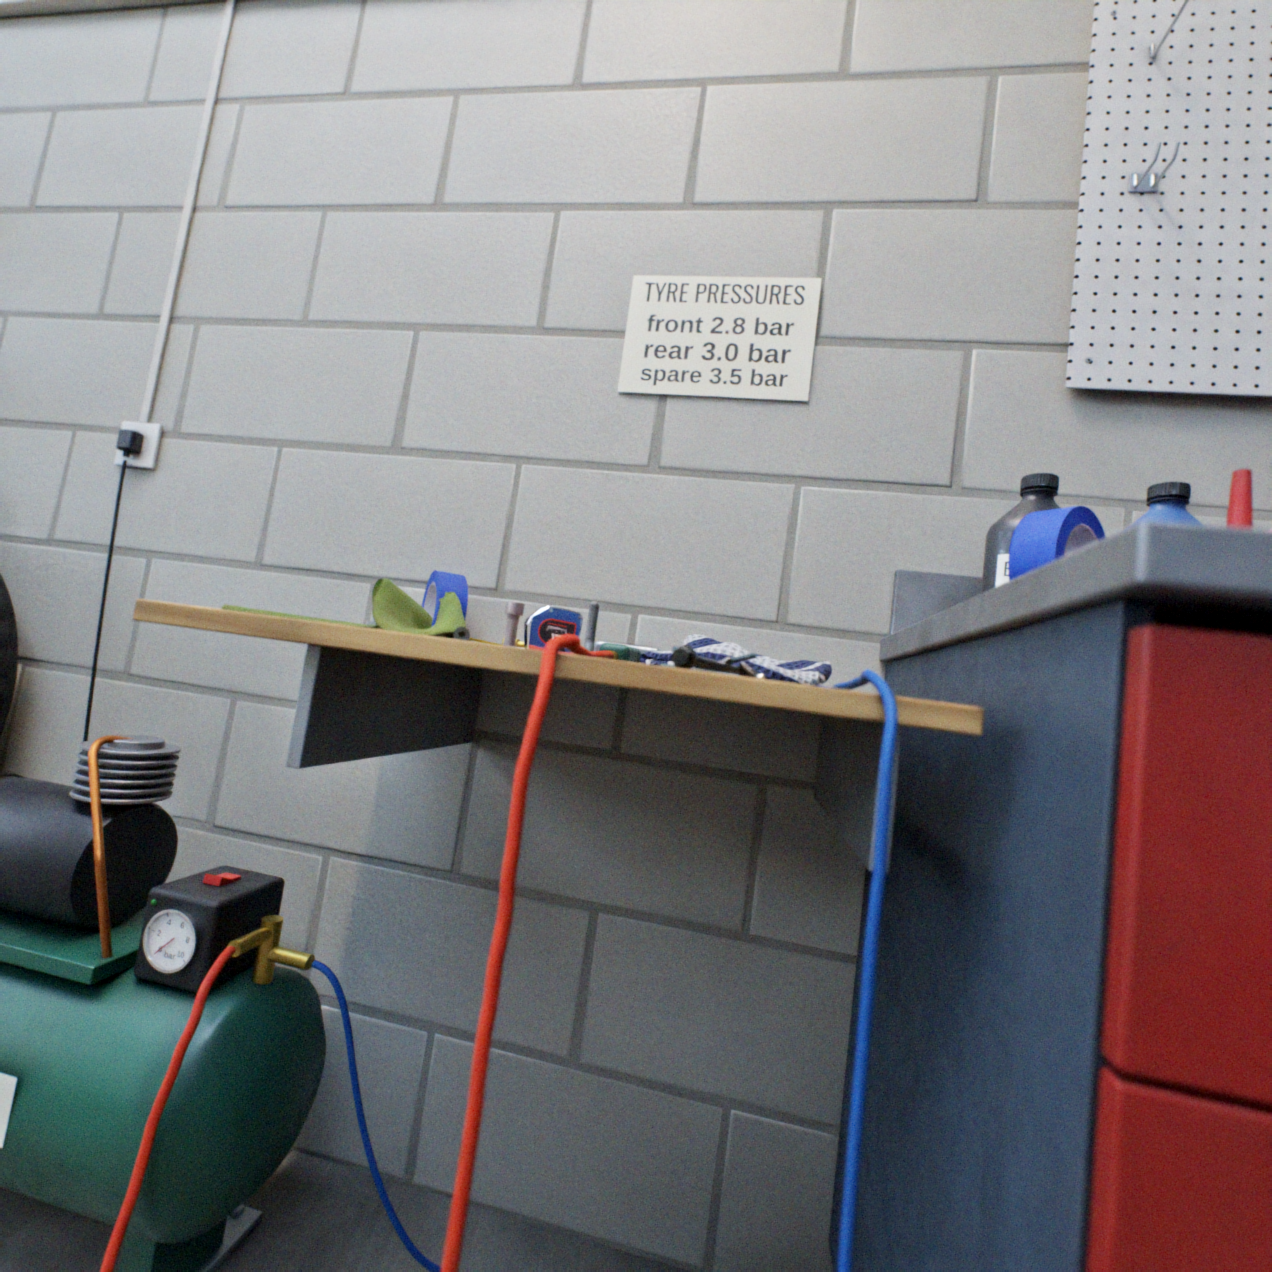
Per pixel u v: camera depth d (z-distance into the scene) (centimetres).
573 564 105.1
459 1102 98.6
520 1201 95.5
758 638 98.6
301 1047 81.3
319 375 117.6
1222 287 90.3
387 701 77.7
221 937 77.3
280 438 117.6
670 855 97.3
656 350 106.1
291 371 118.8
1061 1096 36.1
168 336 124.6
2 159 137.4
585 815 100.2
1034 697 45.2
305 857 107.6
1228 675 32.9
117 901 84.8
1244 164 91.6
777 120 107.4
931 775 66.5
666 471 104.2
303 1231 88.7
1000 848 47.8
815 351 102.0
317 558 113.4
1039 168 99.0
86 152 133.4
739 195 107.1
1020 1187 39.3
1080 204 95.0
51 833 80.7
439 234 116.5
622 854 98.6
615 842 98.9
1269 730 32.4
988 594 53.5
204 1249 80.7
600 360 108.3
